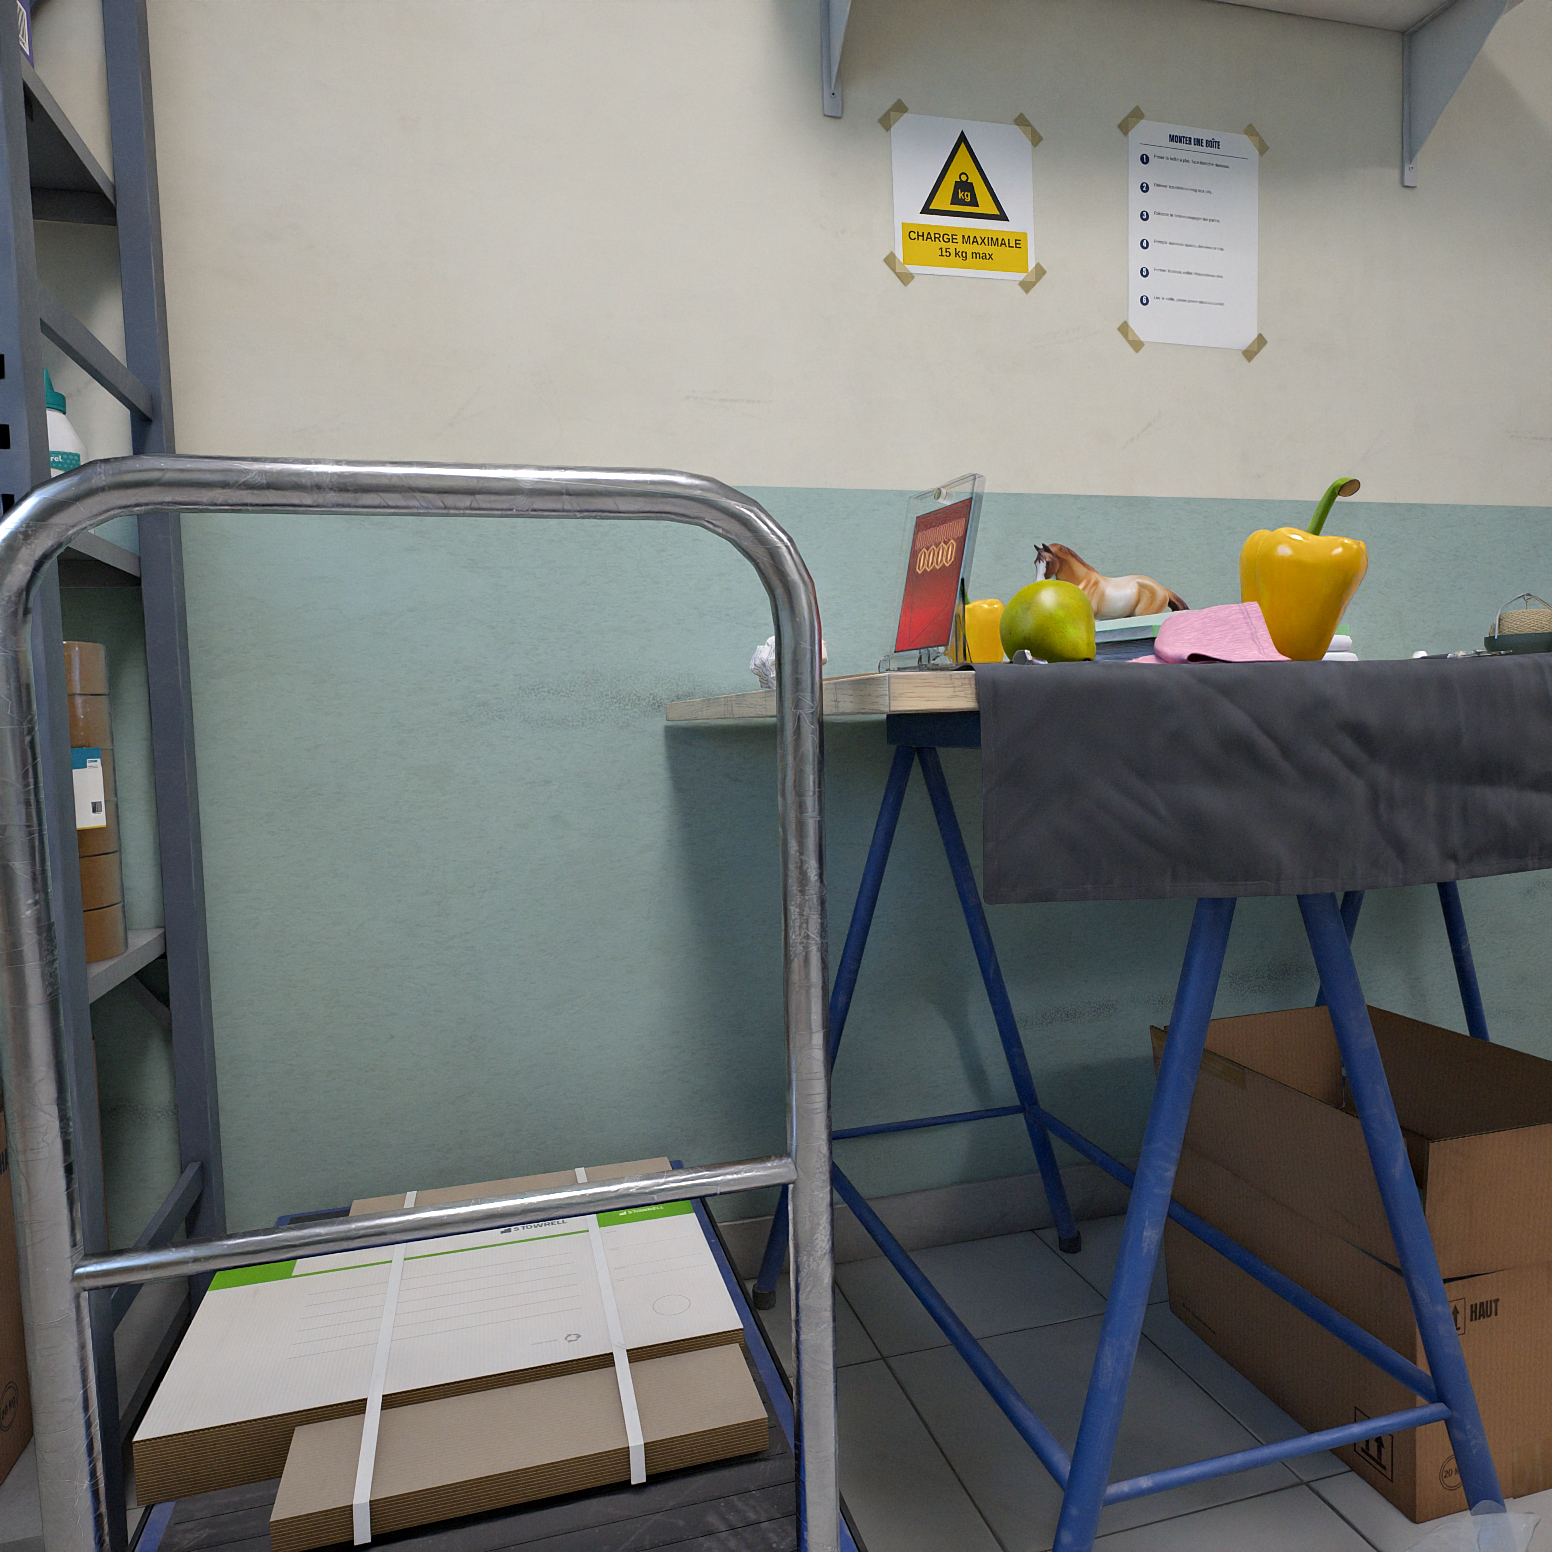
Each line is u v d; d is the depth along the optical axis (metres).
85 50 1.124
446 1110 1.274
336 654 1.217
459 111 1.224
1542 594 1.675
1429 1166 0.908
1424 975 1.651
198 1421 0.760
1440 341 1.601
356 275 1.204
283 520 1.195
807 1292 0.600
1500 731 0.677
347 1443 0.749
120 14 1.086
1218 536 1.515
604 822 1.306
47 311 0.846
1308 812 0.642
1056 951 1.479
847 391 1.362
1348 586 0.735
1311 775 0.641
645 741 1.315
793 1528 0.704
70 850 0.813
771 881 1.366
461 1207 0.552
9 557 0.469
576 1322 0.870
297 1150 1.232
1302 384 1.541
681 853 1.333
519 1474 0.718
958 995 1.443
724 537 0.563
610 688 1.300
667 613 1.314
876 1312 1.292
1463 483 1.626
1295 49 1.511
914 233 1.374
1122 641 0.879
